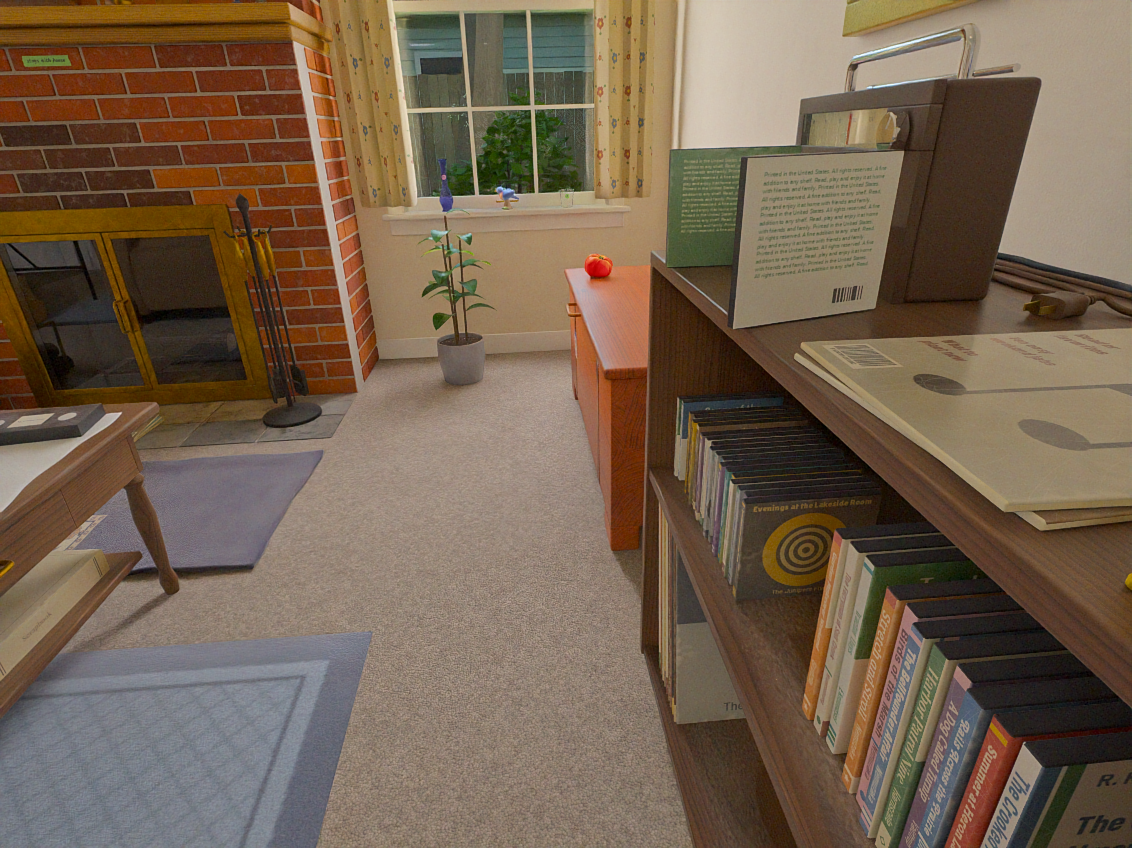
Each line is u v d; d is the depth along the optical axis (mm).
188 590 1387
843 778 480
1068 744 298
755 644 613
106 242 2115
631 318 1602
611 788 941
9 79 1912
